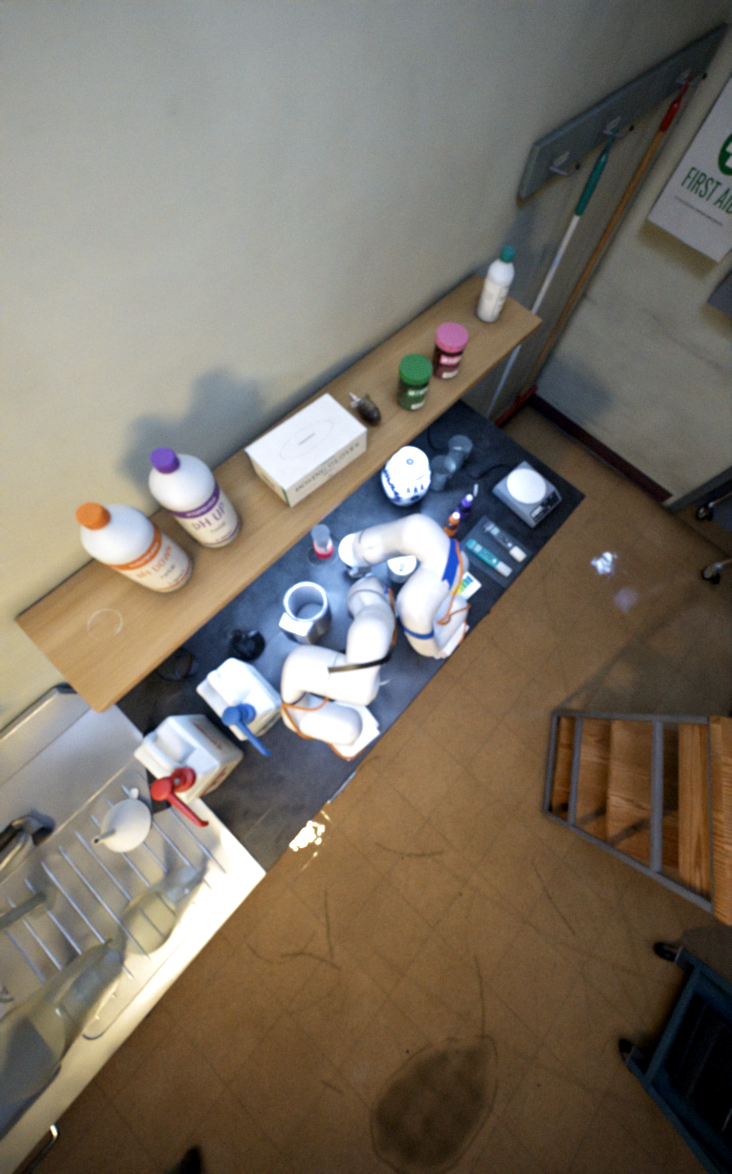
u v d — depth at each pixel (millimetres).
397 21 480
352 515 1241
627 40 844
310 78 452
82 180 369
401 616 730
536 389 2333
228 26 373
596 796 1645
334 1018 1543
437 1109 1486
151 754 758
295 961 1588
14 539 561
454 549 708
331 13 425
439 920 1673
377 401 856
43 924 866
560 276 1522
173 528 723
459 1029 1565
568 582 2226
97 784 953
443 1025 1565
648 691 2067
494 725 1945
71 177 362
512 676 2030
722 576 2326
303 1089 1471
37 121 326
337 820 1757
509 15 589
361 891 1681
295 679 641
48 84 318
